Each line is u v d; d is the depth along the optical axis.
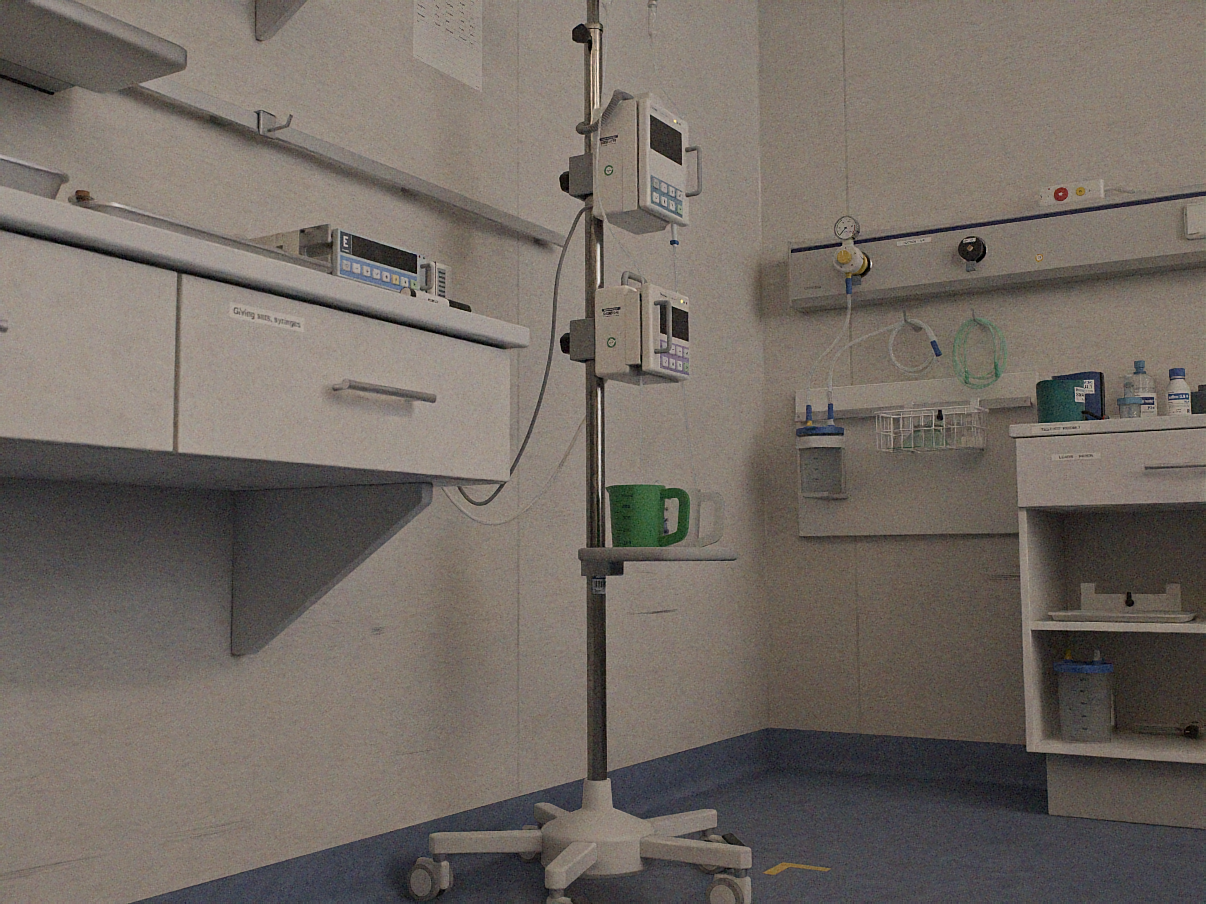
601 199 2.151
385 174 2.196
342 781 2.087
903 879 2.238
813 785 3.183
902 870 2.303
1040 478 2.790
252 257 1.355
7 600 1.596
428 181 2.361
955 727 3.258
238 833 1.894
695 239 3.291
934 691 3.292
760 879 2.243
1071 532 3.136
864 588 3.409
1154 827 2.661
